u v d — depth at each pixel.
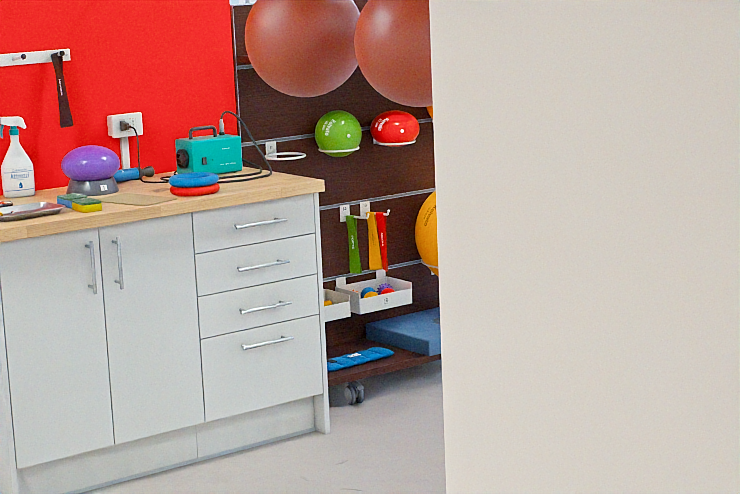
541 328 1.442
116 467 5.262
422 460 5.360
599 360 1.388
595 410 1.401
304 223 5.507
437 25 1.495
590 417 1.408
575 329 1.406
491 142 1.458
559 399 1.437
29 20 5.444
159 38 5.749
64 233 4.968
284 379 5.542
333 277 6.384
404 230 6.555
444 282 1.544
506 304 1.475
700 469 1.312
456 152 1.500
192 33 5.828
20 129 5.475
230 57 5.937
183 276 5.244
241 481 5.231
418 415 5.856
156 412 5.250
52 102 5.533
